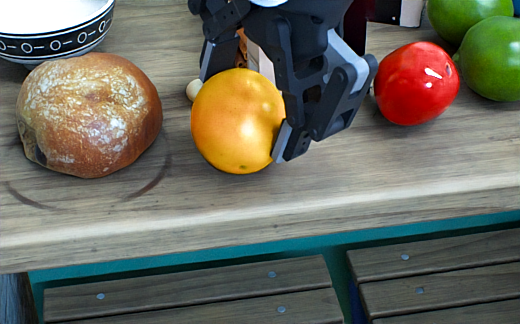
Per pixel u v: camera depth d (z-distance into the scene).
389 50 0.746
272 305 0.946
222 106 0.582
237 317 0.934
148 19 0.800
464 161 0.626
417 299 0.946
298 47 0.529
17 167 0.636
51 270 1.023
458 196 0.609
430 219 0.618
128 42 0.769
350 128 0.661
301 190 0.606
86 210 0.597
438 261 0.990
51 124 0.603
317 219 0.602
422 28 0.773
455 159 0.628
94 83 0.608
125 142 0.611
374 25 0.780
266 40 0.550
